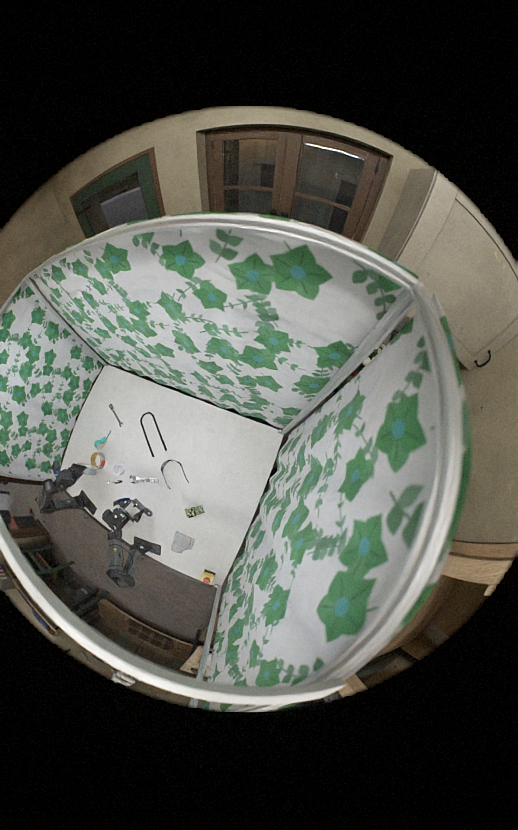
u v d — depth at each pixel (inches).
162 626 39.68
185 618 43.69
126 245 9.90
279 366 21.07
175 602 46.89
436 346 4.30
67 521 53.30
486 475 9.73
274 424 42.50
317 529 11.56
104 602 35.92
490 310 6.91
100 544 52.59
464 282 8.10
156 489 38.35
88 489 36.60
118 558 21.59
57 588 24.30
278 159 10.22
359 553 6.25
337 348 14.68
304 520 14.53
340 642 2.50
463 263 6.14
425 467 5.04
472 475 12.72
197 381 36.17
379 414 9.34
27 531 32.69
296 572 9.93
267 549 19.66
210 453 41.49
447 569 4.31
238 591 20.49
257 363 22.40
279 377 23.29
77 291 17.35
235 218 6.30
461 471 3.12
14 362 17.08
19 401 20.70
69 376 35.99
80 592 32.79
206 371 28.70
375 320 10.54
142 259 11.59
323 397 20.70
